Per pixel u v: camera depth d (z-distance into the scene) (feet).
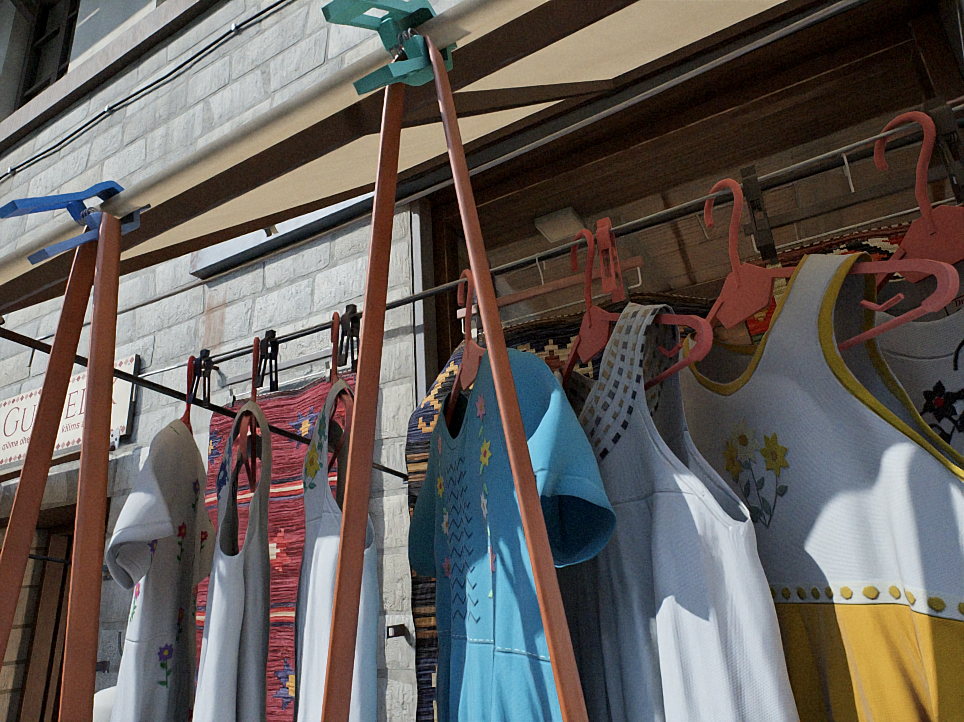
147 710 2.040
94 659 1.135
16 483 7.718
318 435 1.999
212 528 3.099
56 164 9.533
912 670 1.074
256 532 2.058
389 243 1.062
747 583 1.173
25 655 8.366
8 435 7.956
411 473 4.362
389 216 1.067
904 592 1.103
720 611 1.171
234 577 1.889
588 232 1.813
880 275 1.501
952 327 1.295
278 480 5.299
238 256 6.458
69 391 7.493
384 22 1.058
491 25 1.229
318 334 5.706
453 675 1.703
